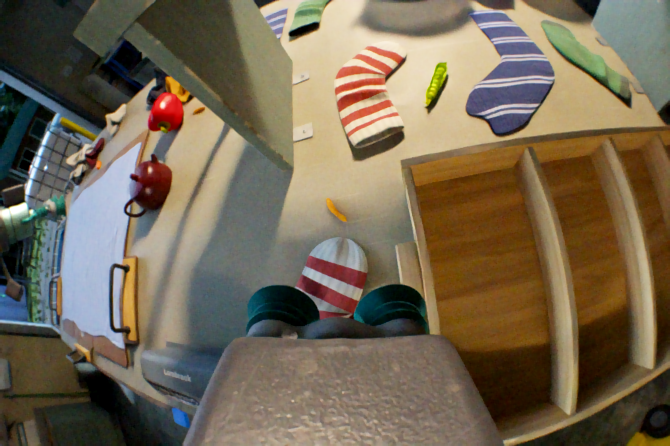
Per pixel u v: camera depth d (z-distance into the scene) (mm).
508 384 179
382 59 307
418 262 191
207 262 327
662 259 130
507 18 271
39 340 1127
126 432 1395
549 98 231
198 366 223
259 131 241
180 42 132
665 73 105
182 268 342
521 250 207
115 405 1512
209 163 376
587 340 158
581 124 210
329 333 77
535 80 237
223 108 193
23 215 138
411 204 203
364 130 282
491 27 276
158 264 365
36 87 1134
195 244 343
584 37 221
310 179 304
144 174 359
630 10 109
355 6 381
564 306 152
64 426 807
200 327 306
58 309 553
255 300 98
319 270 263
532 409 156
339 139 306
